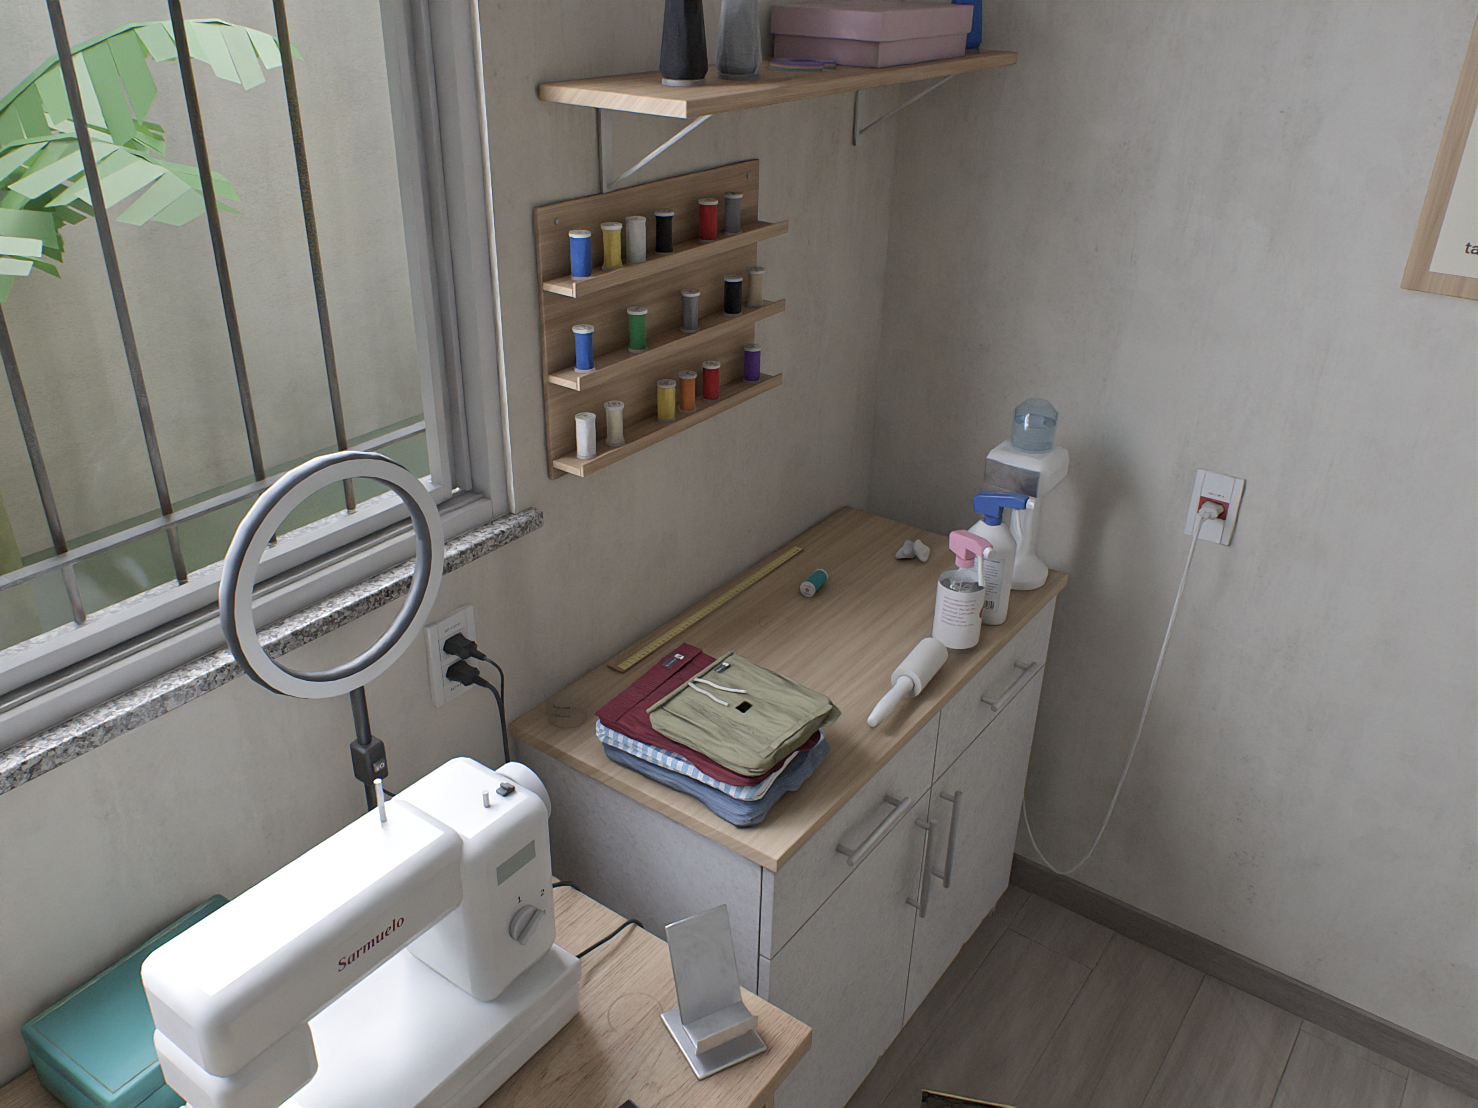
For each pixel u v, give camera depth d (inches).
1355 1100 81.26
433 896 41.89
